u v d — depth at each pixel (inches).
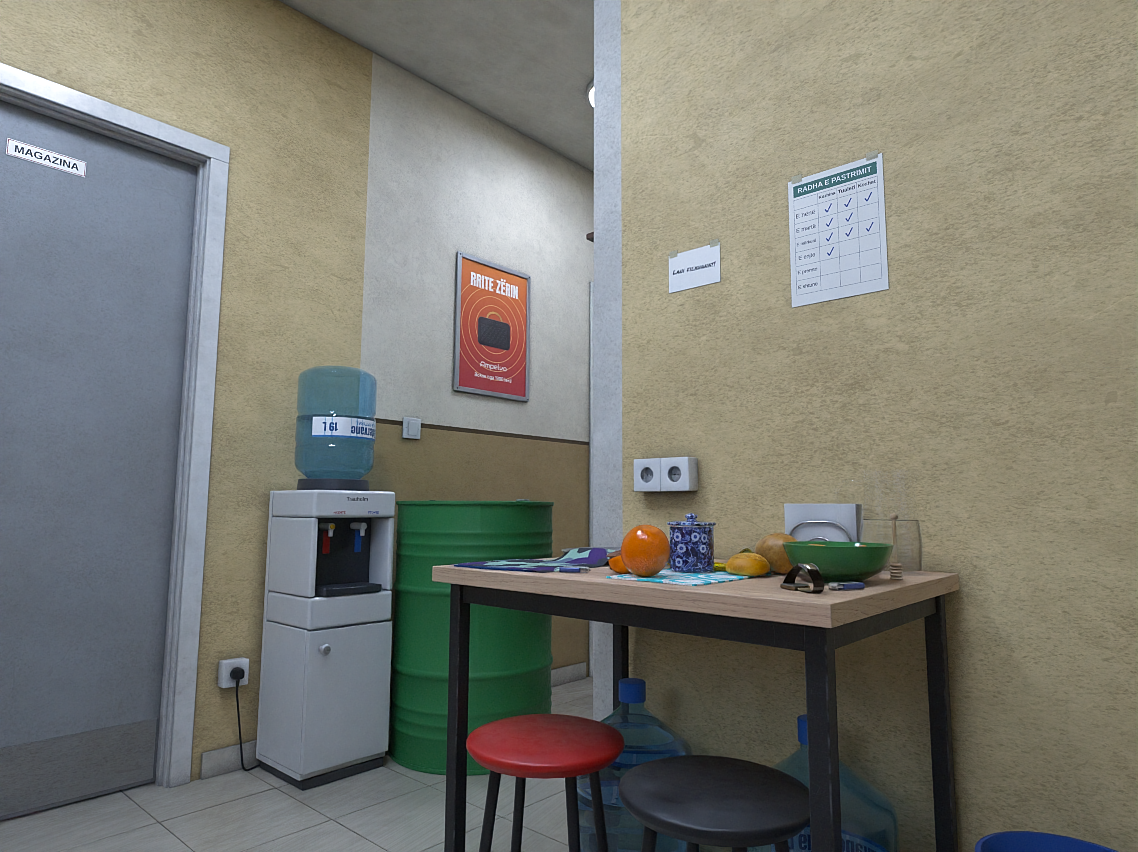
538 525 100.13
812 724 36.01
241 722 93.77
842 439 59.51
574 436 147.28
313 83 108.45
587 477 149.40
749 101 68.39
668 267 73.06
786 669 60.98
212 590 92.27
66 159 85.63
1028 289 51.45
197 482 91.42
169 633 89.15
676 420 70.74
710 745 65.12
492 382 131.00
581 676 142.84
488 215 133.67
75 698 82.47
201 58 96.18
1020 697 49.59
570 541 144.03
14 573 79.13
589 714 118.61
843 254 60.79
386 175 117.18
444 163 126.61
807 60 64.70
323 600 89.26
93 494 85.26
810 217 63.10
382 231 115.80
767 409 64.29
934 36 57.42
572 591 45.90
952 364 54.38
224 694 92.44
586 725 52.77
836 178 61.81
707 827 36.81
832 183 62.01
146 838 73.49
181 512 90.90
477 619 93.71
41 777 79.57
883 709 55.49
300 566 90.16
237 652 94.03
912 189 57.51
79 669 82.96
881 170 59.25
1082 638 47.57
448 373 123.82
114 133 88.64
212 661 91.64
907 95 58.44
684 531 49.60
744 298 66.86
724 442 66.93
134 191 91.01
